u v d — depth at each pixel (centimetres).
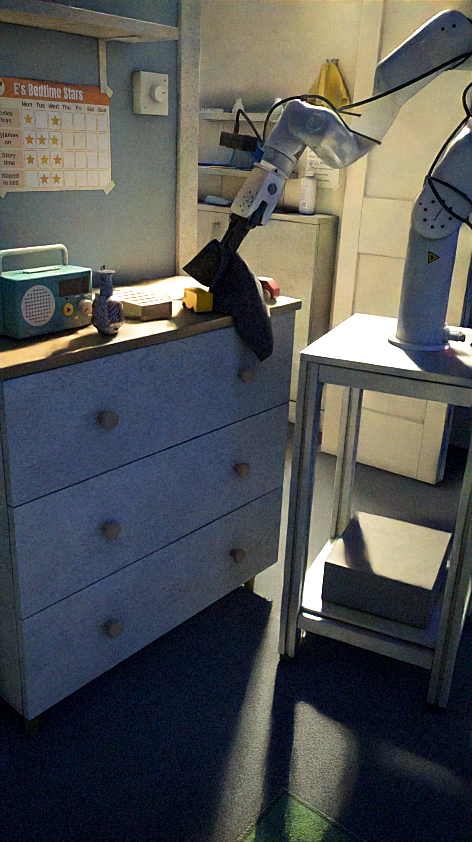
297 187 279.1
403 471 261.1
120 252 174.5
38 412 118.4
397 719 152.2
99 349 123.8
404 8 219.2
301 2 259.1
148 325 137.9
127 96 164.3
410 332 145.8
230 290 150.0
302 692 158.3
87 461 129.4
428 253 140.1
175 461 147.7
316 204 275.5
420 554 165.4
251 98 282.9
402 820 129.9
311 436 145.5
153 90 164.2
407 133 228.5
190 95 176.1
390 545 168.6
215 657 167.7
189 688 158.0
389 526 176.9
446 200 128.9
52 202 156.8
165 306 144.2
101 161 163.3
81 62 153.3
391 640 154.1
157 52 167.4
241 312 147.5
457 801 134.1
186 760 140.1
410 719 152.3
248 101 284.1
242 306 147.7
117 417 128.1
